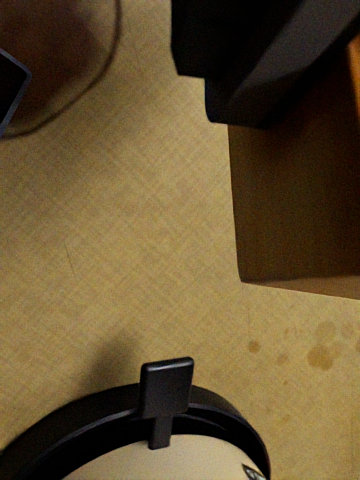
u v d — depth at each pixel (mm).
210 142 271
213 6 51
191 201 279
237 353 327
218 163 277
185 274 292
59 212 253
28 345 269
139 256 277
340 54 52
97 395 291
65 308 271
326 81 55
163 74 250
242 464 286
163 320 297
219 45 57
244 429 321
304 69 54
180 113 260
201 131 267
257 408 351
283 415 364
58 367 281
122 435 280
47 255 257
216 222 289
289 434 374
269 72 55
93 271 270
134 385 299
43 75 228
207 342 314
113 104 245
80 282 269
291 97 60
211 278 300
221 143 274
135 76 245
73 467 268
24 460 270
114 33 234
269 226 69
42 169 242
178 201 276
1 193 239
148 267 282
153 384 256
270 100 61
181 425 294
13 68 96
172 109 257
